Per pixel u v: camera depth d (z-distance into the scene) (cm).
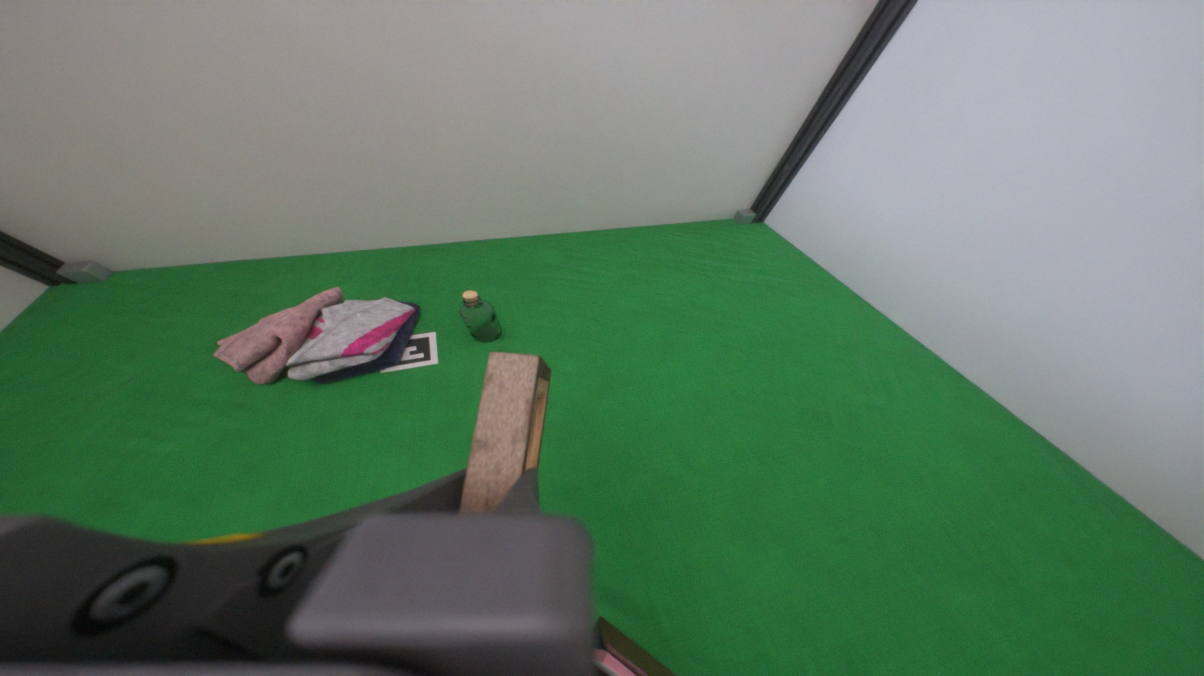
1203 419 29.4
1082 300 33.9
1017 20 33.2
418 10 32.0
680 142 51.4
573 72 39.7
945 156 40.8
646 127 47.9
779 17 39.7
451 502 11.1
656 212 63.5
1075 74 30.9
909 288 48.1
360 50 33.5
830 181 54.7
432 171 46.2
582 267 55.6
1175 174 27.7
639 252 59.7
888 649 25.5
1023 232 36.4
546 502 31.0
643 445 35.3
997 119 36.1
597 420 36.9
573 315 47.8
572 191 54.7
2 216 38.8
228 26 30.0
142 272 48.2
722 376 42.1
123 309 43.3
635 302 50.5
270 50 32.0
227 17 29.5
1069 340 35.3
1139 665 25.8
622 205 59.9
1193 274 28.1
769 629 25.8
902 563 29.4
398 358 39.0
